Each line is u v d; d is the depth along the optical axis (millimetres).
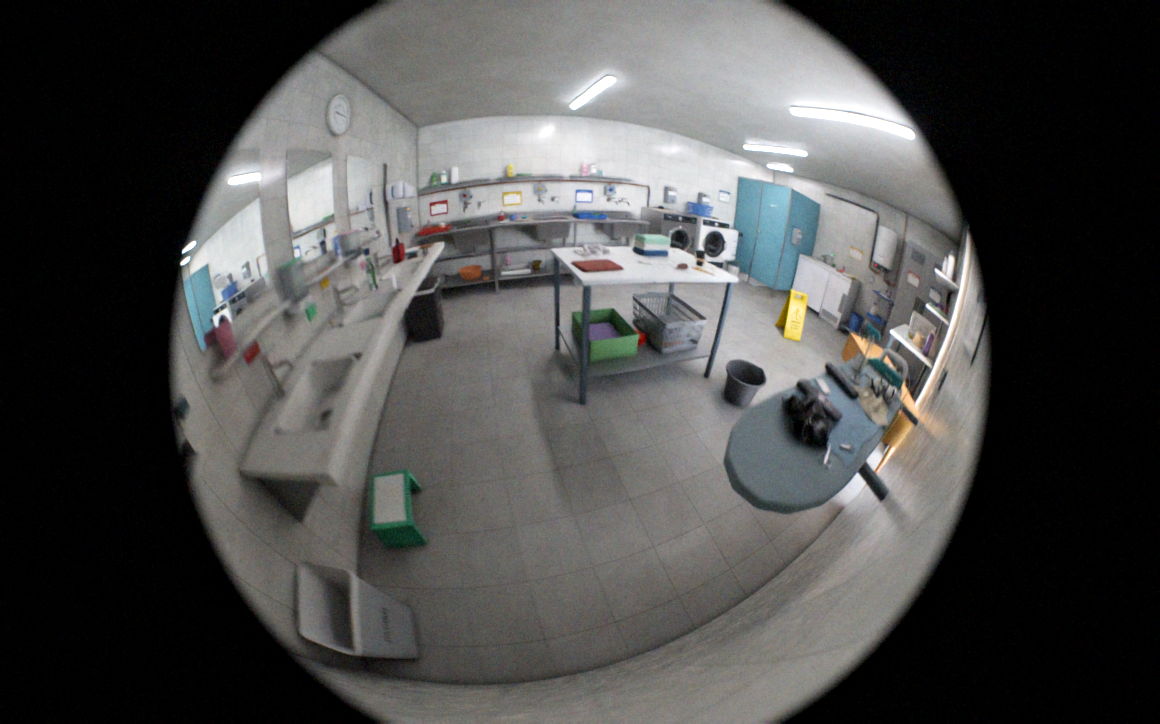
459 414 1858
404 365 2296
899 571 76
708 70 1108
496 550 1116
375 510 993
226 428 318
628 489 1443
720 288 4250
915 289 1705
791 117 1351
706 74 1185
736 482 483
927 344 981
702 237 3956
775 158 3119
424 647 614
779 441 552
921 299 1624
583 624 833
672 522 1260
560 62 1307
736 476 490
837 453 490
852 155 1344
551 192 3624
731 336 2897
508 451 1634
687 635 707
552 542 1179
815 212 3467
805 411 613
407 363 2323
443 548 1076
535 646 730
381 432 1638
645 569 1056
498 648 698
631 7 531
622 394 2091
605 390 2124
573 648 732
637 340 2028
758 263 4351
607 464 1584
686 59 1030
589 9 583
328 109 604
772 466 496
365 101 974
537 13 608
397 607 661
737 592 876
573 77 1630
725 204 4392
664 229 3733
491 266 3976
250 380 487
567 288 3816
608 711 178
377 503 1028
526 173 3256
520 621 827
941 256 1160
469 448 1627
